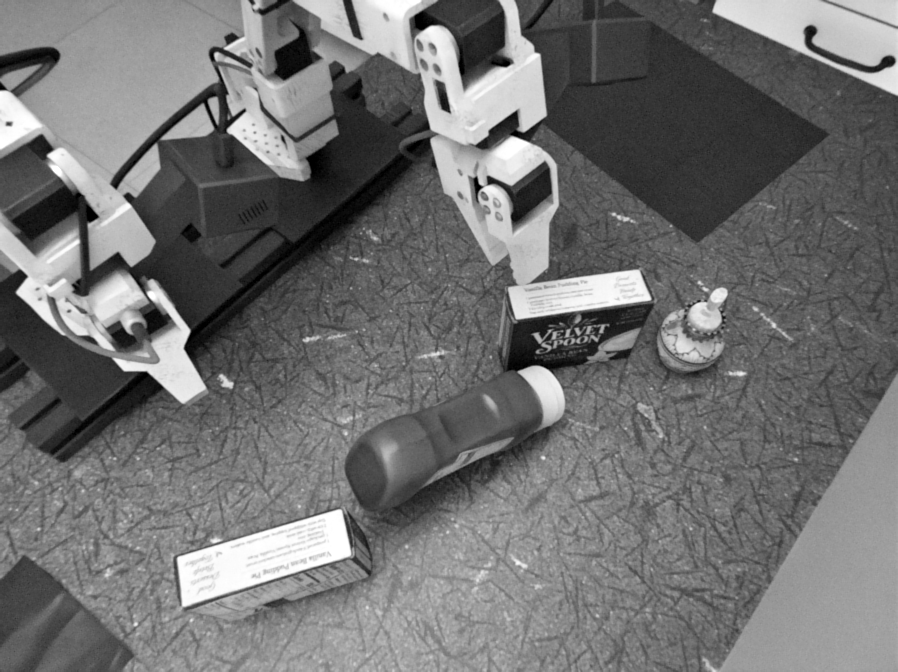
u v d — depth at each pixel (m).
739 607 0.464
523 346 0.506
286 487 0.509
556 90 0.368
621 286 0.489
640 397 0.540
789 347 0.560
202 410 0.541
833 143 0.669
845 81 0.711
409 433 0.410
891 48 1.027
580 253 0.610
